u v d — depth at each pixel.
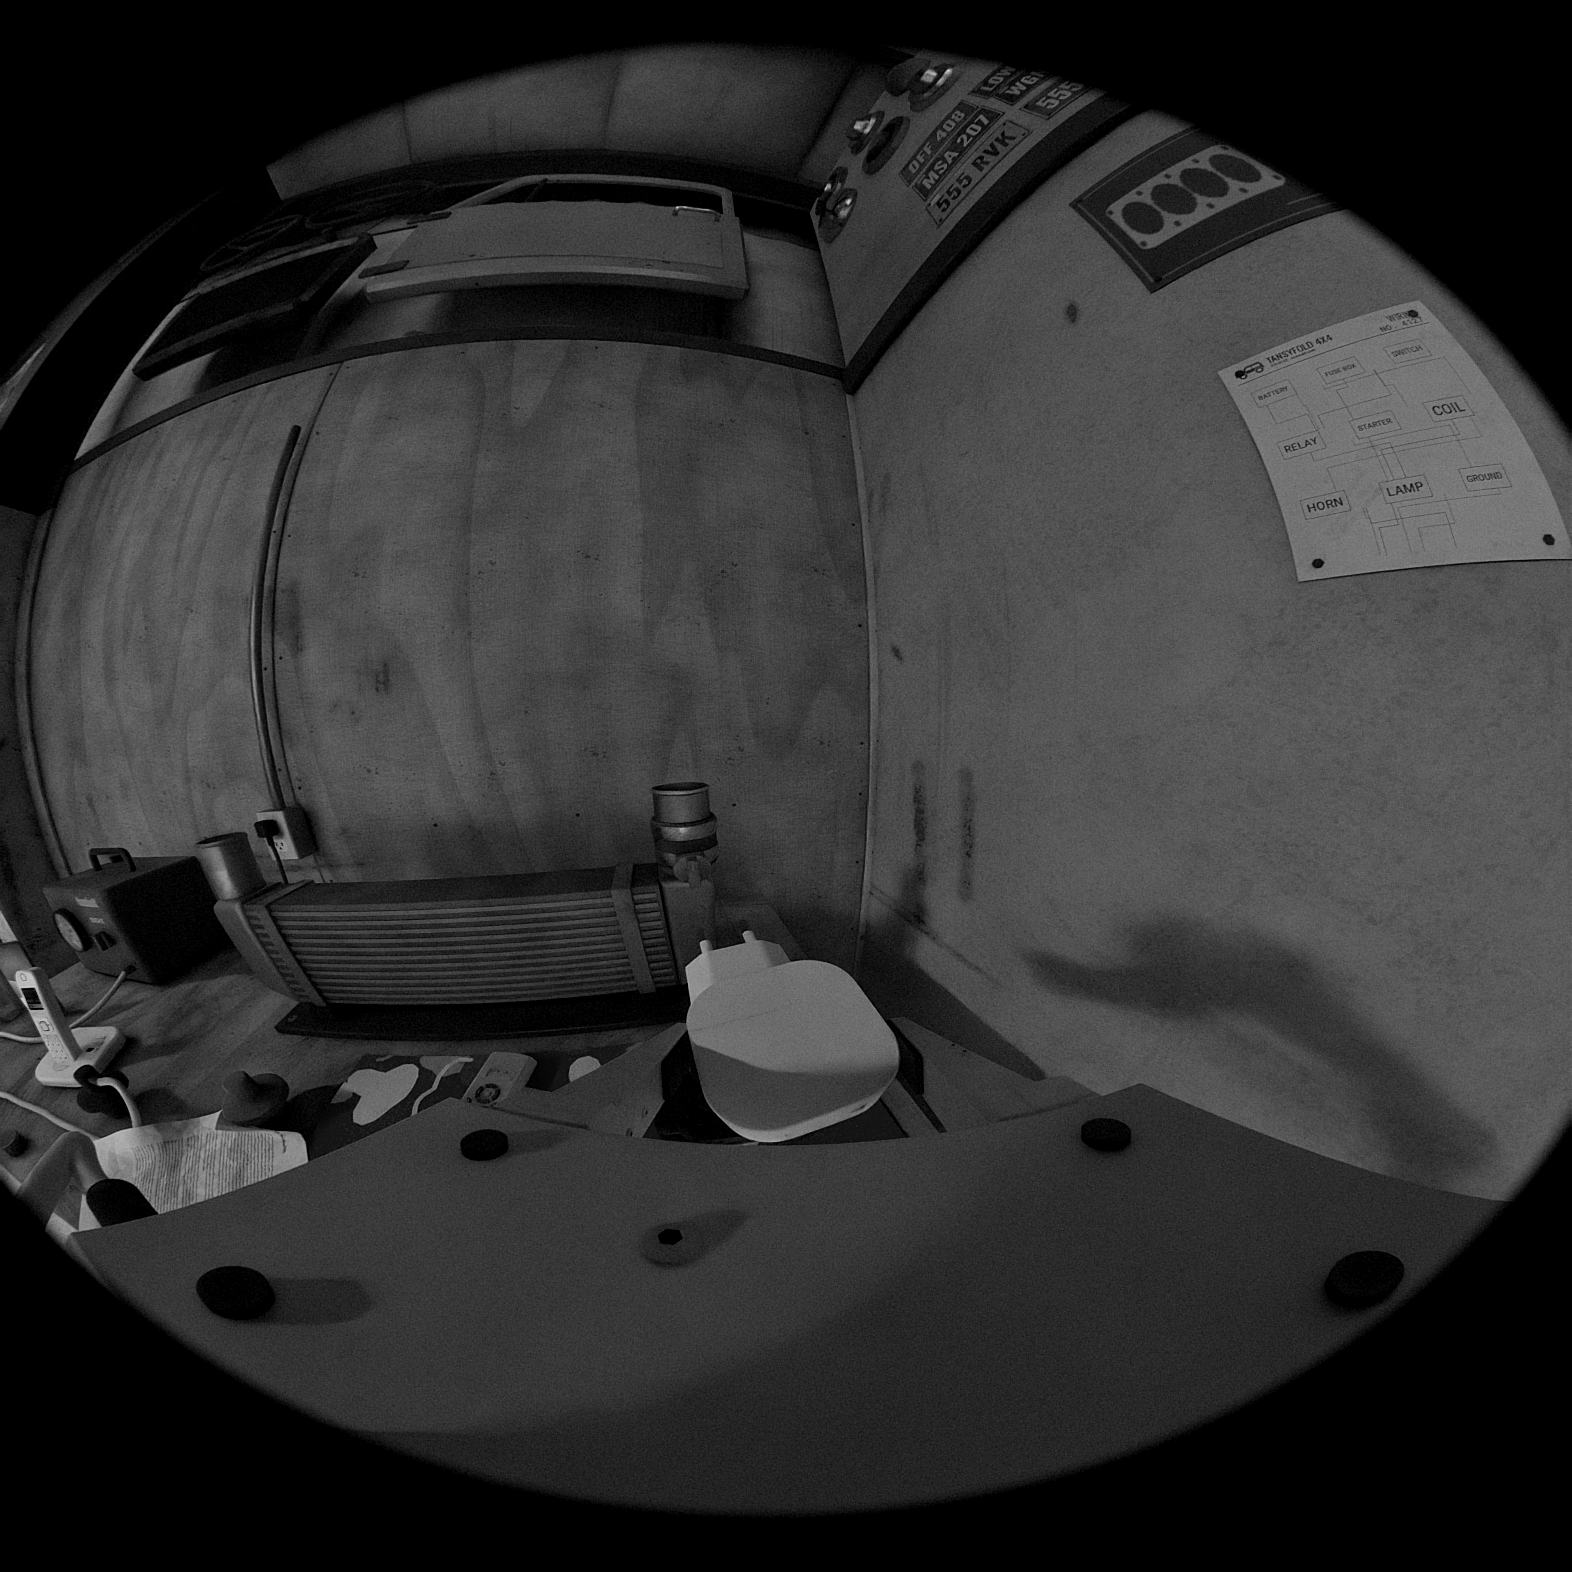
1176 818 0.271
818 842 0.811
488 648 0.536
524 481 0.473
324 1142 0.119
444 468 0.416
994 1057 0.474
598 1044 0.323
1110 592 0.297
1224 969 0.207
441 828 0.569
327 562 0.392
